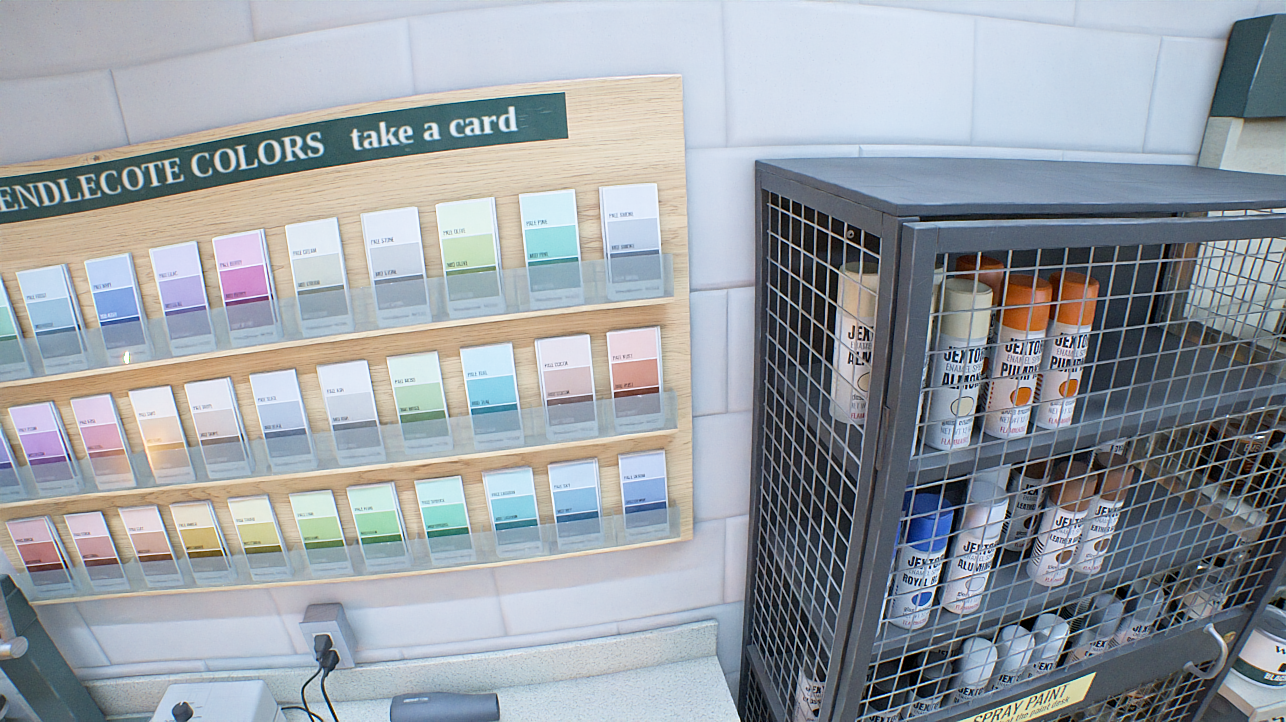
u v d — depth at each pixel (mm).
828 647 856
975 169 778
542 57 778
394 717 1024
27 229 715
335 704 1119
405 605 1076
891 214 547
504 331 897
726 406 1025
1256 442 1006
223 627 1038
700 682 1162
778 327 906
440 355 895
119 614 993
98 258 744
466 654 1137
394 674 1114
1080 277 713
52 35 651
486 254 835
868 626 704
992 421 760
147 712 1070
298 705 1111
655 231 861
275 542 947
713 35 799
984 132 910
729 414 1032
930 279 540
